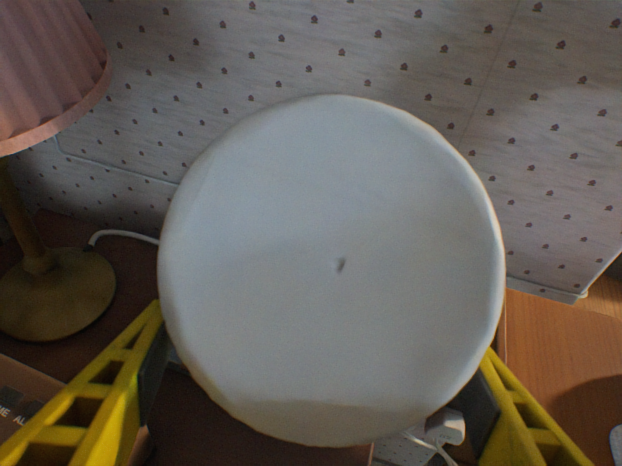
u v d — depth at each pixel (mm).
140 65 415
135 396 89
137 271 527
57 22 276
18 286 471
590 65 316
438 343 93
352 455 419
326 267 92
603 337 373
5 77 253
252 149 92
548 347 361
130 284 515
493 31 318
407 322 93
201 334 88
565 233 418
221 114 429
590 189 381
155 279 522
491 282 95
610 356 362
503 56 327
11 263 517
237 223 91
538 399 331
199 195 90
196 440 414
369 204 94
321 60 366
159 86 426
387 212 94
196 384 447
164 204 542
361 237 93
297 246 92
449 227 95
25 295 463
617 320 386
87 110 298
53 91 277
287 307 90
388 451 869
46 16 270
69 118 287
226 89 409
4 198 383
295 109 93
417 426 764
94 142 501
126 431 86
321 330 91
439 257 94
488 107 356
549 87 334
